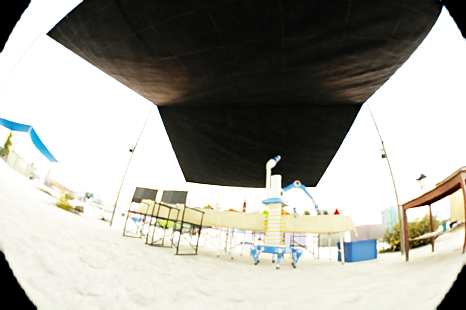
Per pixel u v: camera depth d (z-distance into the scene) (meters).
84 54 1.674
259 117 3.512
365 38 1.152
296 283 1.055
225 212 2.503
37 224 0.683
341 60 1.487
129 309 0.373
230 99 2.855
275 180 2.345
